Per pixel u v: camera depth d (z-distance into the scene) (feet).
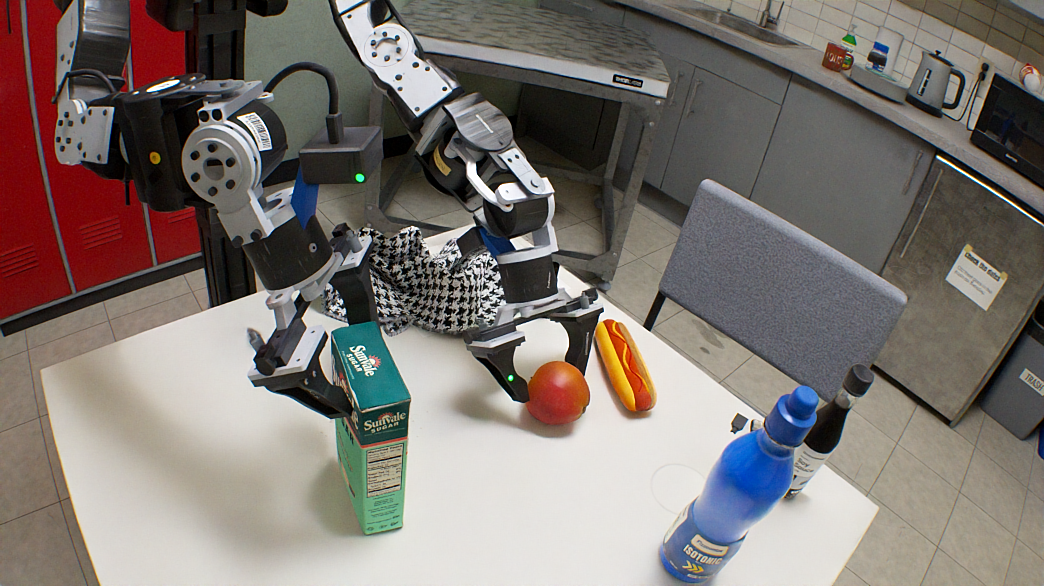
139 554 1.421
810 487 2.067
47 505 3.545
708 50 7.256
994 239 5.078
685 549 1.622
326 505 1.734
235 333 2.252
